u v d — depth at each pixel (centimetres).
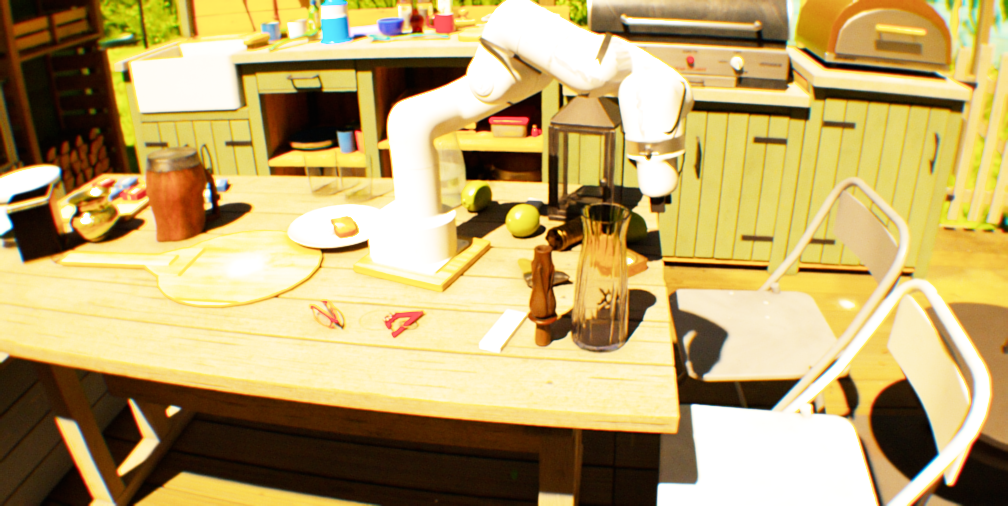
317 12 290.3
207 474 171.4
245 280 116.3
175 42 300.9
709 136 246.9
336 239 131.2
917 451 170.3
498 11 91.5
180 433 185.1
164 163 126.5
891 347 113.4
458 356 96.9
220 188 157.9
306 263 121.9
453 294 112.8
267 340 100.7
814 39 245.7
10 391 144.1
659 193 87.5
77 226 129.0
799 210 254.4
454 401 87.8
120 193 153.9
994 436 114.4
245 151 277.0
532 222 129.1
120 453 176.5
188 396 149.0
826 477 108.3
